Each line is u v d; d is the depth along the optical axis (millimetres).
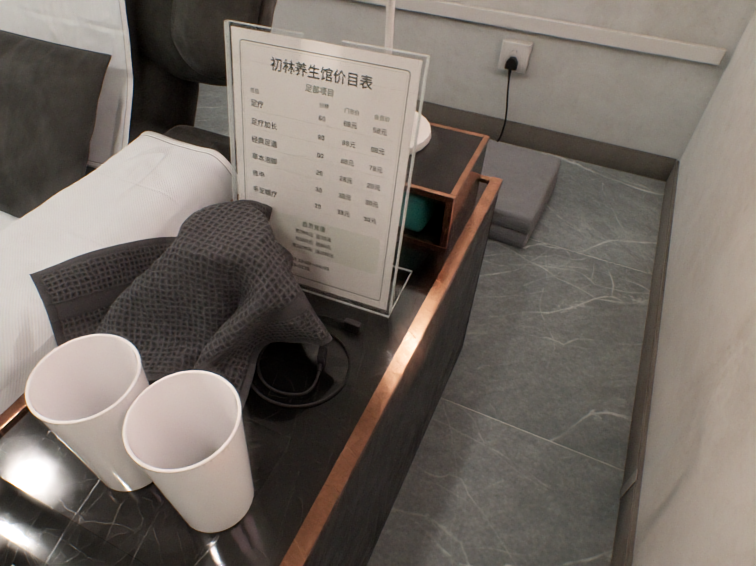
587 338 1256
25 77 837
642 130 1646
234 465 425
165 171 791
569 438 1076
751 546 527
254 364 613
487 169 1567
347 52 529
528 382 1168
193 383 447
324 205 630
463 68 1763
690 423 801
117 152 913
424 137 772
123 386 511
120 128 901
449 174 729
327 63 542
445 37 1723
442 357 923
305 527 489
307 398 590
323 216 638
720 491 631
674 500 760
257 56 567
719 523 607
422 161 751
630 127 1656
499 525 955
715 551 594
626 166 1731
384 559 913
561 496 993
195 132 891
